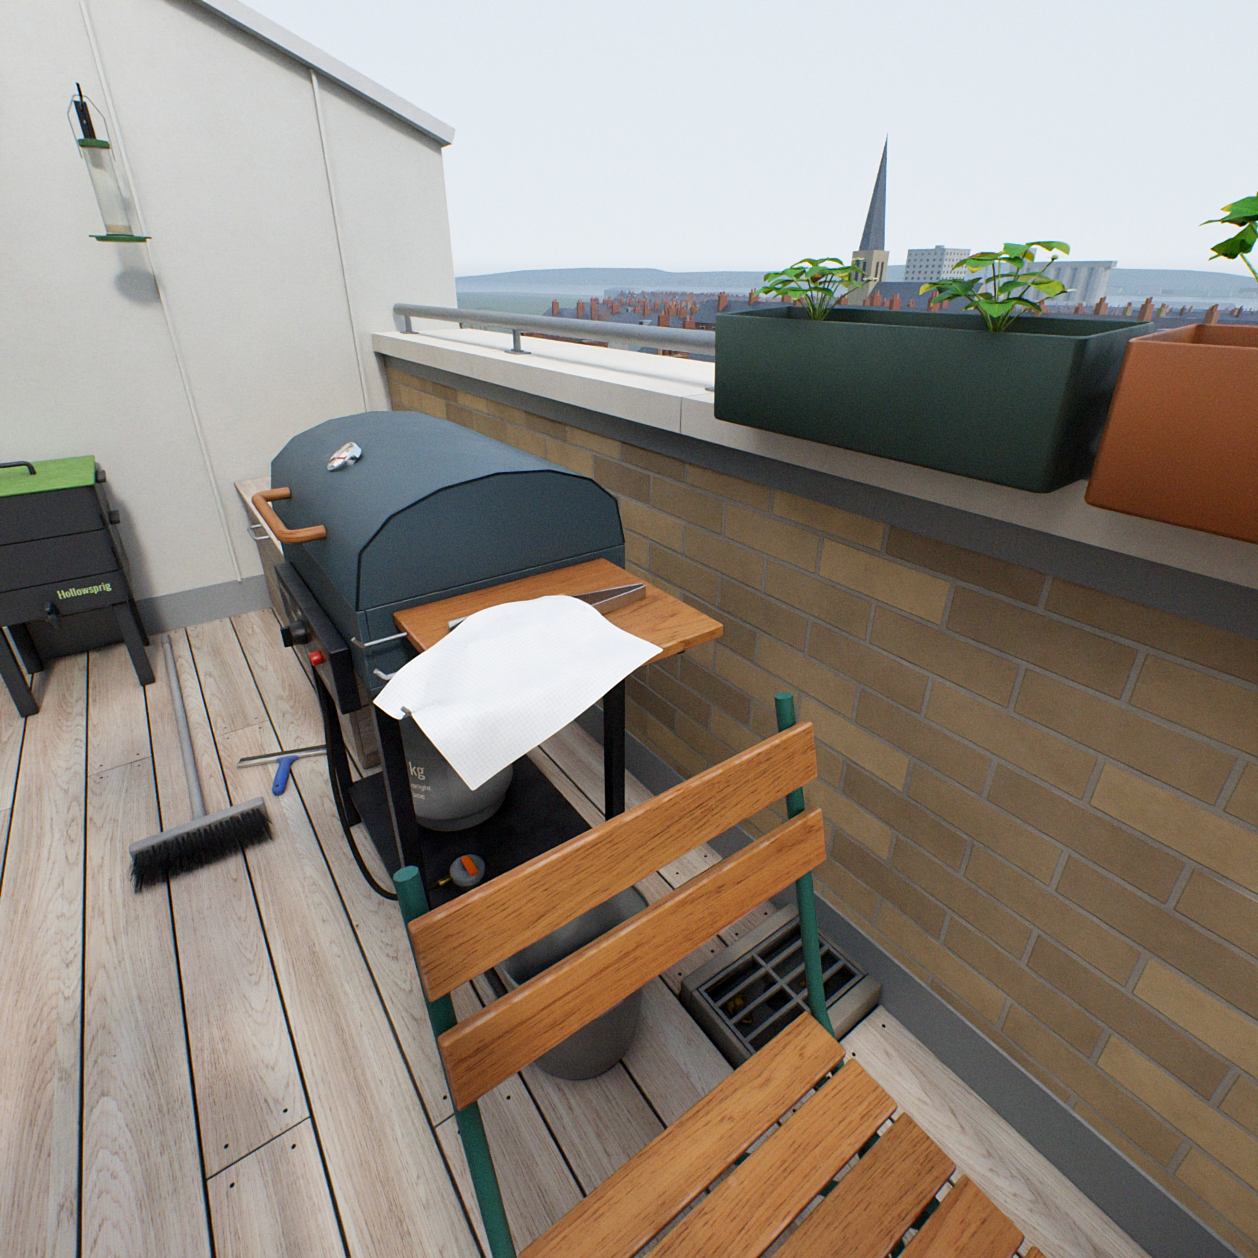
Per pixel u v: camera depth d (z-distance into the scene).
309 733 1.952
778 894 1.398
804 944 0.726
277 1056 1.144
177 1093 1.093
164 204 2.095
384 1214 0.952
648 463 1.402
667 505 1.385
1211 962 0.766
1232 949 0.746
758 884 0.634
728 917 0.616
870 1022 1.196
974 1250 0.563
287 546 1.256
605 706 1.238
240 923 1.379
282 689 2.159
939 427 0.741
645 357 1.792
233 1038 1.171
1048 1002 0.951
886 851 1.130
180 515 2.413
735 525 1.233
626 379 1.408
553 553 1.023
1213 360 0.537
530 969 1.220
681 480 1.327
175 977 1.273
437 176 2.507
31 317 2.012
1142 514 0.609
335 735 1.511
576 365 1.628
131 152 2.011
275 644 2.423
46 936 1.352
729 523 1.244
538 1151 1.020
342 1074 1.119
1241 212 0.491
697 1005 1.191
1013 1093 1.033
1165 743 0.749
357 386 2.603
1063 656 0.815
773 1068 0.693
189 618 2.543
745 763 0.608
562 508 1.004
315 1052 1.150
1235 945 0.742
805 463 1.014
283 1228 0.938
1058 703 0.835
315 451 1.161
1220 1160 0.813
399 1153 1.018
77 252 2.020
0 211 1.900
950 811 1.005
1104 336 0.623
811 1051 0.708
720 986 1.231
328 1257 0.910
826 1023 0.741
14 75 1.827
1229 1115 0.792
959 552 0.891
